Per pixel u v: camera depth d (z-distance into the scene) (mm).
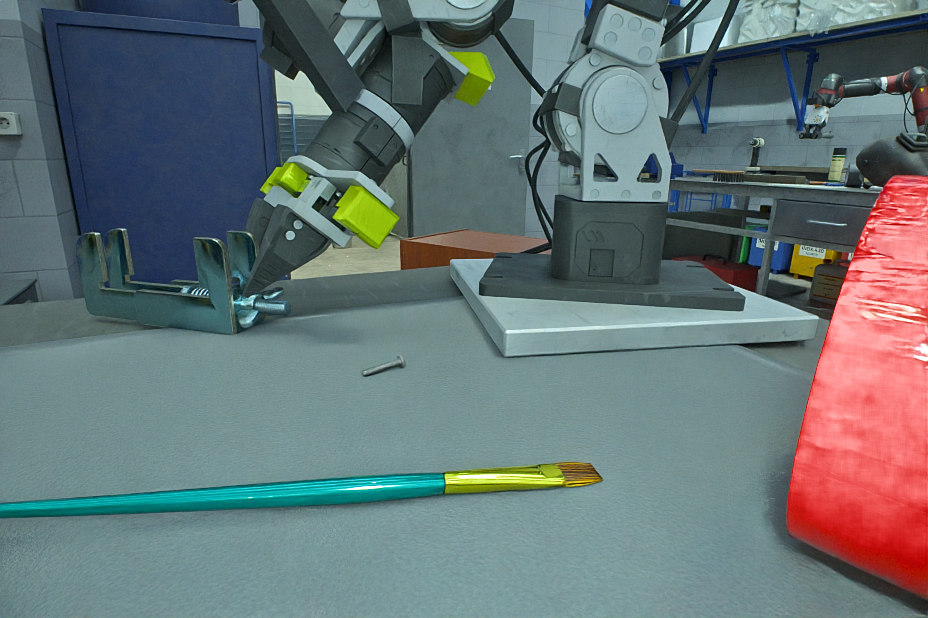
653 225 349
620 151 339
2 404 227
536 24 3942
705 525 159
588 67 333
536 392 250
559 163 410
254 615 125
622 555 147
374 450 198
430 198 3857
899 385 99
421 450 199
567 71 342
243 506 154
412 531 155
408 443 204
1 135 1686
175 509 150
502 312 321
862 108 4298
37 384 248
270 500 155
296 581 136
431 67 330
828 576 139
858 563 121
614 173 346
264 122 2254
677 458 195
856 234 2008
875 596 132
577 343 297
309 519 160
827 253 4325
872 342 103
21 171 1736
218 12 2239
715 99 5563
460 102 3721
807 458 113
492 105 3793
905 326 100
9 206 1746
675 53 5653
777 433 214
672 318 314
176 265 2259
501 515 163
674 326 305
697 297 333
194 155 2179
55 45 1863
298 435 208
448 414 227
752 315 323
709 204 5794
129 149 2068
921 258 103
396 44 321
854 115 4361
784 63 4459
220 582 135
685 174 6041
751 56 4840
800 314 327
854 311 106
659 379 267
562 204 359
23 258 1802
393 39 321
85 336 325
